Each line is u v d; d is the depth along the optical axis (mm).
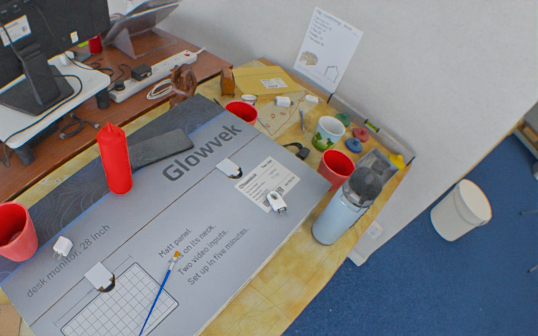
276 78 1057
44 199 684
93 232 650
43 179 870
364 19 720
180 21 1338
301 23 911
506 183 1896
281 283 748
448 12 490
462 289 1508
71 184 699
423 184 964
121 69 1070
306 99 1023
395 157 901
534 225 1727
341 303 1493
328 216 690
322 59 962
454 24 501
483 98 573
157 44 1147
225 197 681
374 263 1577
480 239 1651
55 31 711
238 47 1224
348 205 611
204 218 660
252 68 1078
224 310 724
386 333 1425
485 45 465
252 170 711
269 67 1086
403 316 1457
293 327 1452
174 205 673
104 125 943
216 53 1347
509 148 2118
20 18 608
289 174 709
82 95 843
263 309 724
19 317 716
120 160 584
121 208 671
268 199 671
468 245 1629
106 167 605
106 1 756
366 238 1409
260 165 718
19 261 623
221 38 1251
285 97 987
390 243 1626
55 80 789
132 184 689
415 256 1595
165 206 672
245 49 1205
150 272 615
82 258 628
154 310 587
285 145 897
